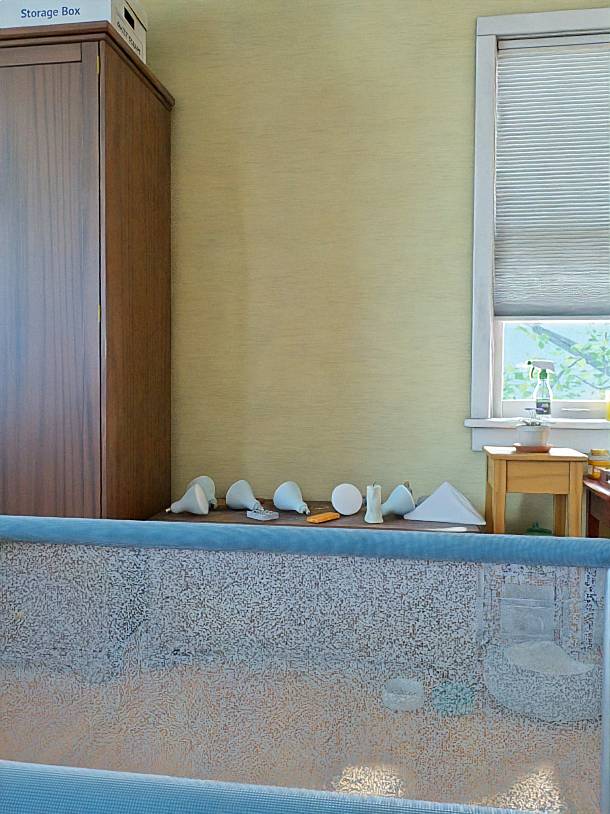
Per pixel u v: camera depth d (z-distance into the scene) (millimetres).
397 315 2600
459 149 2546
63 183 2139
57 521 1053
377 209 2598
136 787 365
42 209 2152
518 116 2528
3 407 2195
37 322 2168
